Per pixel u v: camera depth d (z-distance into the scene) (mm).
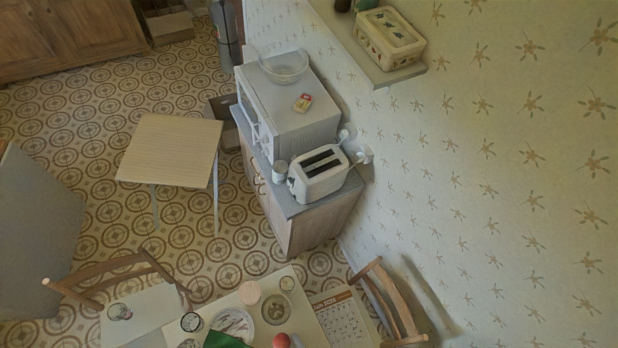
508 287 994
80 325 1922
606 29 562
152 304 1598
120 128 2637
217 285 2107
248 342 1284
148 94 2839
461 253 1137
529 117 741
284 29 1811
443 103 958
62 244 2004
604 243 695
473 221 1026
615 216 656
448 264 1230
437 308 1423
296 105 1414
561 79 654
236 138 2411
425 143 1096
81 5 2477
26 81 2783
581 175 686
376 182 1502
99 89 2815
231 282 2124
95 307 1501
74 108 2691
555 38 637
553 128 702
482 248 1034
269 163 1597
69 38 2623
